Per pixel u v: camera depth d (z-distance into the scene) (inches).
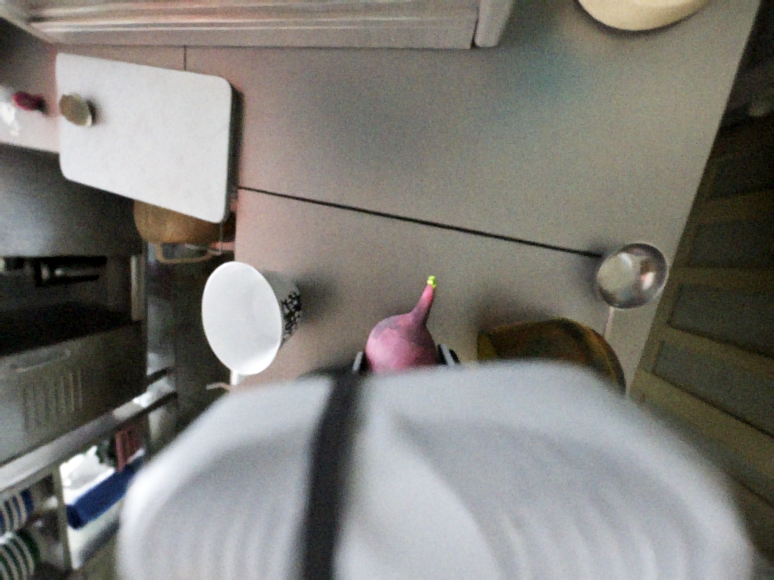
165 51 10.48
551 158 7.80
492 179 8.26
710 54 6.64
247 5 8.26
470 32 7.28
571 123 7.56
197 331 45.81
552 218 8.01
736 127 23.57
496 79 7.85
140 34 9.96
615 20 6.74
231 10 8.57
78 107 11.45
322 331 10.53
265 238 10.57
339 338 10.38
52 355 31.84
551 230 8.06
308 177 9.75
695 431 23.41
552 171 7.84
